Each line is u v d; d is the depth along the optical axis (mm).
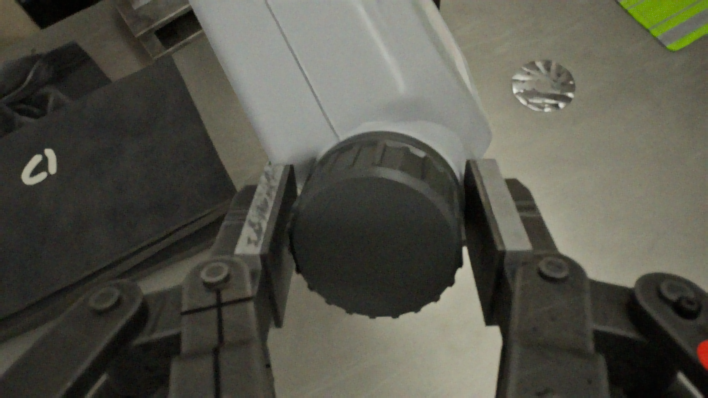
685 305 73
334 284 110
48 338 77
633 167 585
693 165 578
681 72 628
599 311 82
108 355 76
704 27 646
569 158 597
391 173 97
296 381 528
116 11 763
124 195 564
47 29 763
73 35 753
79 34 752
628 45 651
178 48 717
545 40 666
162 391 92
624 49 649
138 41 734
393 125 119
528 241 92
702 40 643
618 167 586
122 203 560
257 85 129
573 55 653
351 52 119
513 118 625
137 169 576
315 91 122
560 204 576
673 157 584
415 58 122
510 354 66
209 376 64
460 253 103
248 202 115
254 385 63
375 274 107
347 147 112
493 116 629
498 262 92
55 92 680
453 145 131
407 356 527
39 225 559
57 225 557
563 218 569
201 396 62
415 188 97
